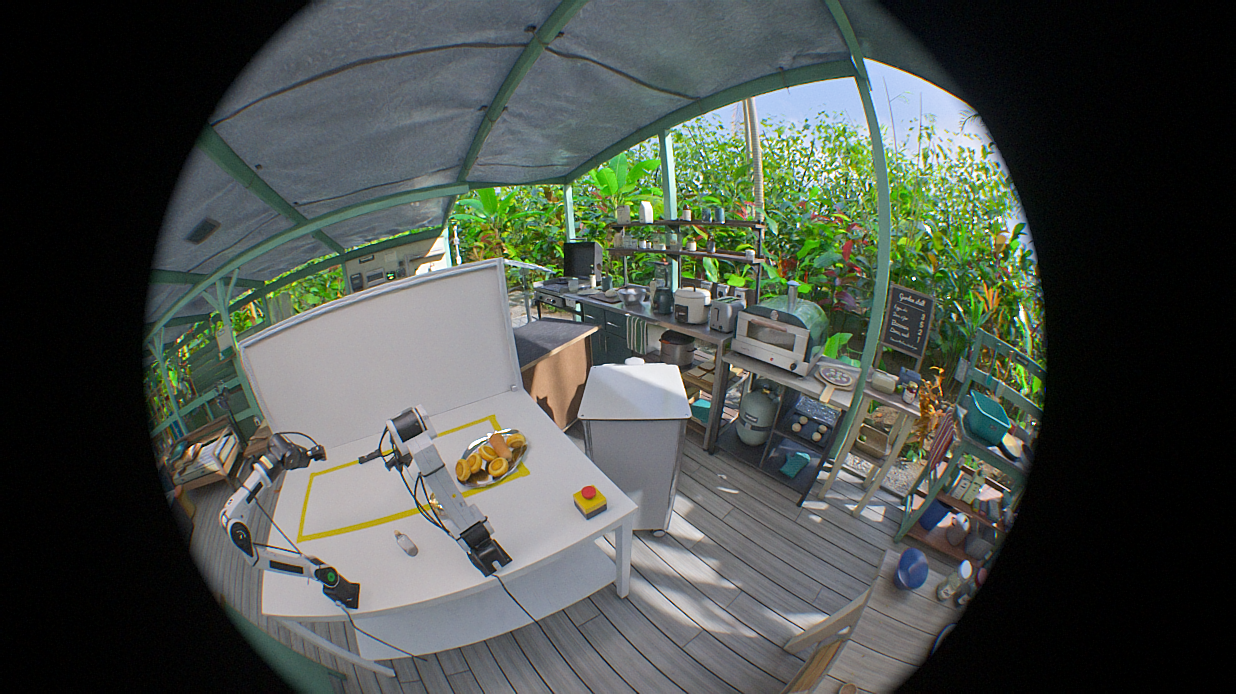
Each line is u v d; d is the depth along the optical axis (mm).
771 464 1623
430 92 1019
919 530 640
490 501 780
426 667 565
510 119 1698
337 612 291
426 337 1118
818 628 464
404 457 721
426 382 1168
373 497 727
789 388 1436
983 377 443
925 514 653
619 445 1142
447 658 655
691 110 1746
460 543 498
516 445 997
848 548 935
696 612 926
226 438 1144
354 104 742
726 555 1201
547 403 2053
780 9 377
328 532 530
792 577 939
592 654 778
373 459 907
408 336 1069
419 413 516
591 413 1117
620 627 910
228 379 1280
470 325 1218
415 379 1134
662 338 2213
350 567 449
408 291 1017
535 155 2481
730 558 1177
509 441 966
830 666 164
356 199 1945
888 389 953
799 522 1252
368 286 3836
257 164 551
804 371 1277
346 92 610
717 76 1217
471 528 534
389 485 794
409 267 4197
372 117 942
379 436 1054
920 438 1414
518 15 619
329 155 1036
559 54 1003
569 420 2314
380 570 479
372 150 1309
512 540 652
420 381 1151
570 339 1979
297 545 421
